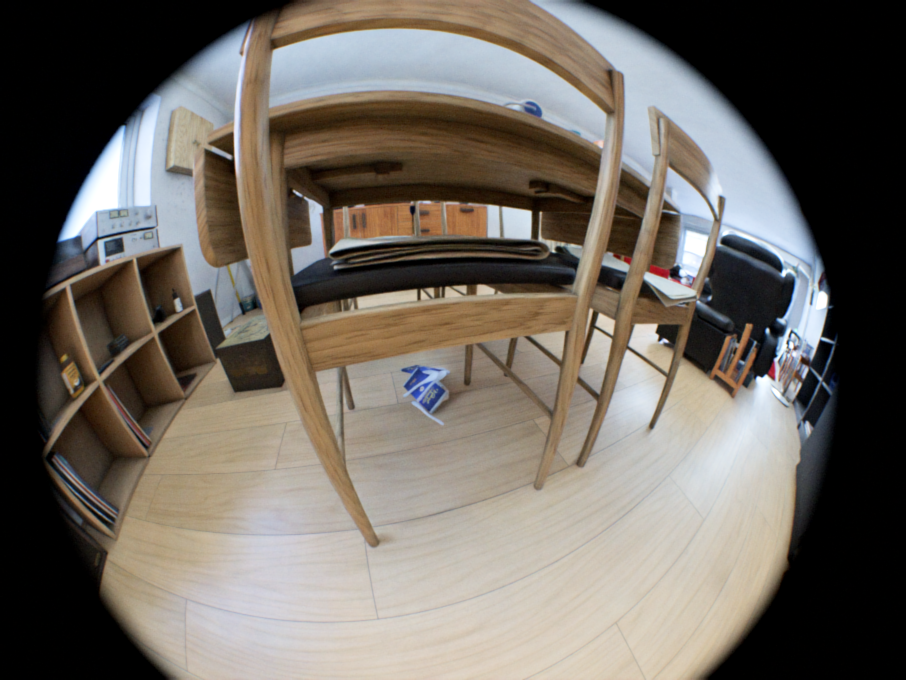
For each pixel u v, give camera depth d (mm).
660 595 200
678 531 300
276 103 913
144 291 591
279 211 284
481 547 386
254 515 399
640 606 202
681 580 200
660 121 102
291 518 414
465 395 786
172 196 622
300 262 2037
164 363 602
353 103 180
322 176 478
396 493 493
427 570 350
